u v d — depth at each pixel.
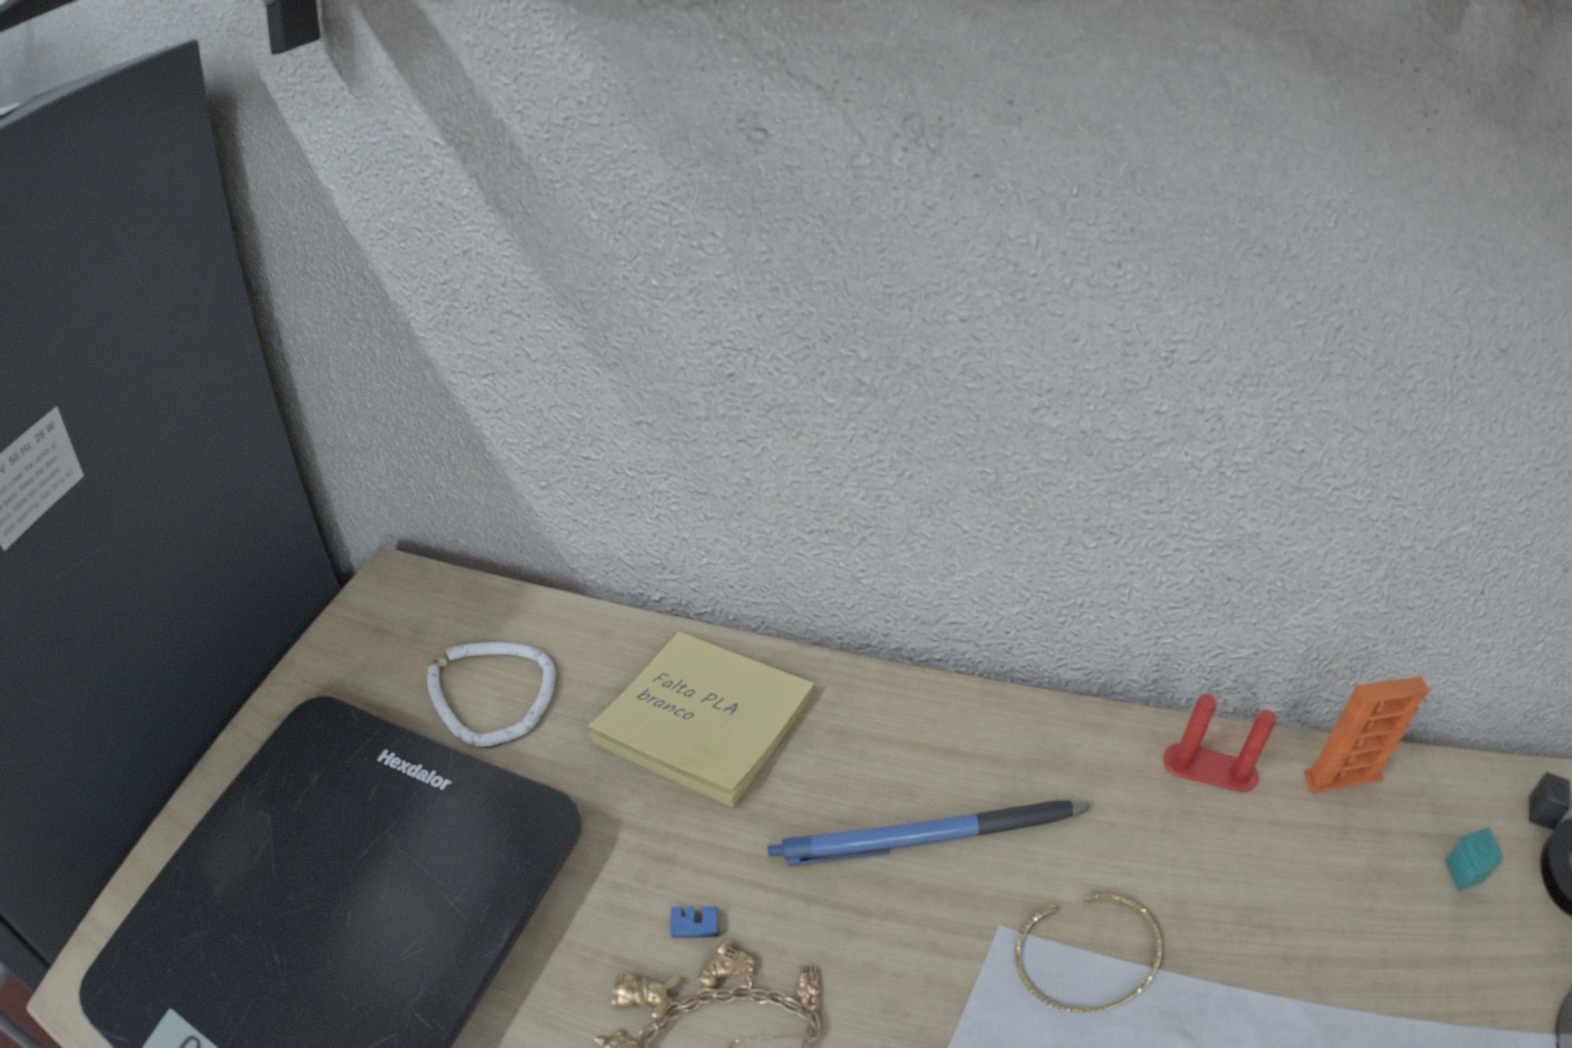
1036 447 0.407
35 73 0.451
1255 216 0.317
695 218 0.394
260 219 0.466
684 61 0.353
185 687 0.454
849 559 0.476
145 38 0.412
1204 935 0.328
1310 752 0.399
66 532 0.359
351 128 0.414
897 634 0.495
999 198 0.349
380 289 0.468
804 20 0.330
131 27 0.410
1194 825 0.374
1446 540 0.359
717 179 0.380
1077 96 0.315
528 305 0.446
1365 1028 0.276
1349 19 0.258
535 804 0.376
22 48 0.441
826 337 0.408
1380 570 0.380
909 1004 0.318
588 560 0.535
